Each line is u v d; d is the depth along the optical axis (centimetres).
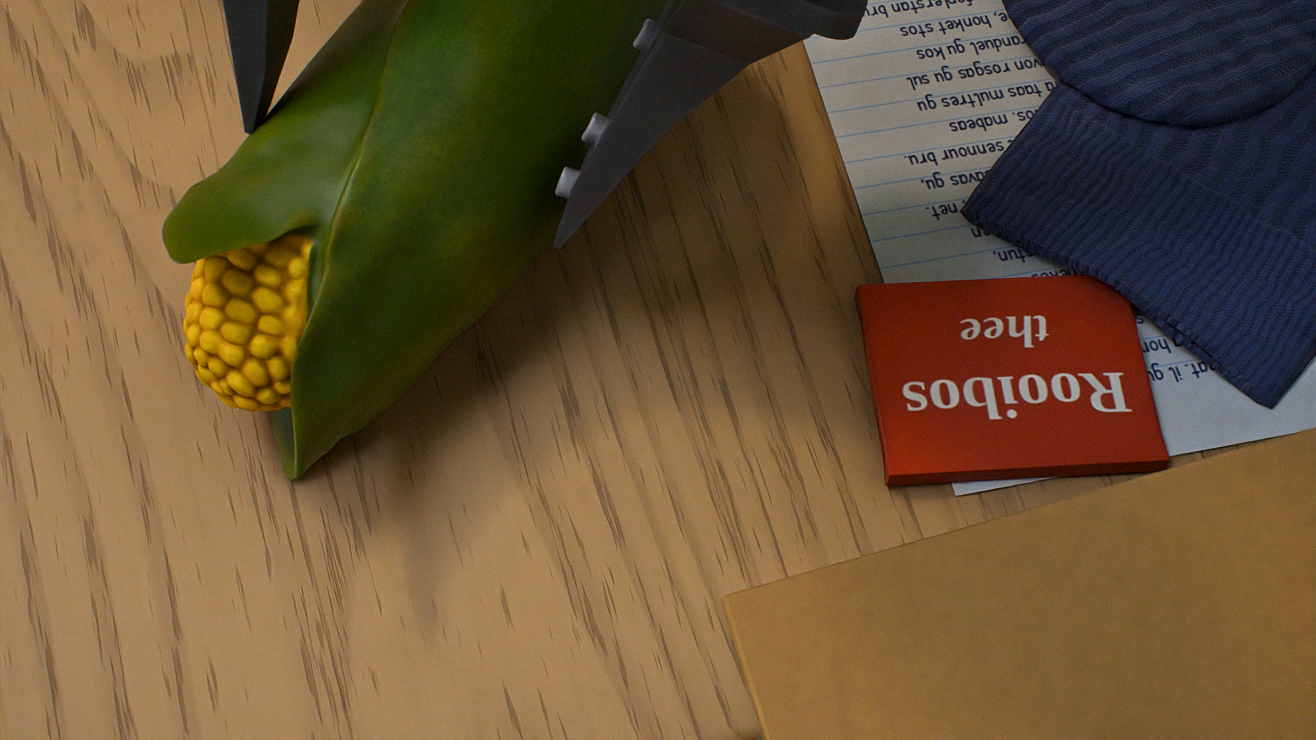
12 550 44.5
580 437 46.6
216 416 46.2
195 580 44.5
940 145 50.9
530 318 47.9
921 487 46.7
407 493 45.7
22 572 44.3
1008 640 41.9
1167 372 48.4
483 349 47.5
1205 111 50.9
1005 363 47.6
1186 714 42.1
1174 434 47.7
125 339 46.9
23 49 50.3
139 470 45.5
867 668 41.4
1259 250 49.6
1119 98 51.0
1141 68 51.3
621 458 46.5
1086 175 50.2
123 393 46.3
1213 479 43.4
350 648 44.0
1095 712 41.8
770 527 46.0
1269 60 51.8
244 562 44.7
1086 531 42.7
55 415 46.0
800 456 46.8
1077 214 49.5
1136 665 42.2
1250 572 43.0
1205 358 48.2
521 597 44.8
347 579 44.7
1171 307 48.2
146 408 46.2
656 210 49.5
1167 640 42.4
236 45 43.3
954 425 46.8
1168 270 48.8
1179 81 51.2
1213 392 48.3
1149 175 50.4
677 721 43.8
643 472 46.4
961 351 47.7
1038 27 52.1
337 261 42.6
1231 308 48.6
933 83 51.7
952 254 49.5
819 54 51.9
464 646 44.2
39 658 43.4
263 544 44.9
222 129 49.7
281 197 42.8
